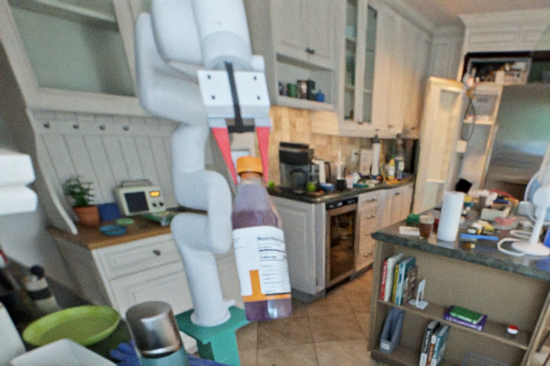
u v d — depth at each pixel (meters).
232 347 1.179
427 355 2.211
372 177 3.693
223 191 0.898
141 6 1.620
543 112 3.637
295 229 2.926
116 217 1.978
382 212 3.763
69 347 0.727
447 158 4.201
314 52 2.605
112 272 1.737
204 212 2.266
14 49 1.320
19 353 0.699
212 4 0.451
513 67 3.696
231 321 1.103
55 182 1.747
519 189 4.062
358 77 3.147
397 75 3.727
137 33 0.648
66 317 0.910
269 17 2.248
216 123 0.490
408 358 2.347
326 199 2.809
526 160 3.901
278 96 2.477
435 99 3.729
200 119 0.828
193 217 0.921
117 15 1.558
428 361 2.235
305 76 2.984
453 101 3.929
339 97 2.998
